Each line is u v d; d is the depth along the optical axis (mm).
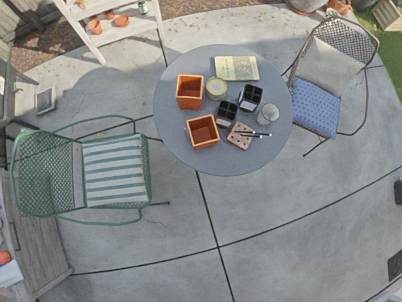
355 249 1386
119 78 1644
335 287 1331
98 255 1397
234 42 1704
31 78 1542
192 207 1468
